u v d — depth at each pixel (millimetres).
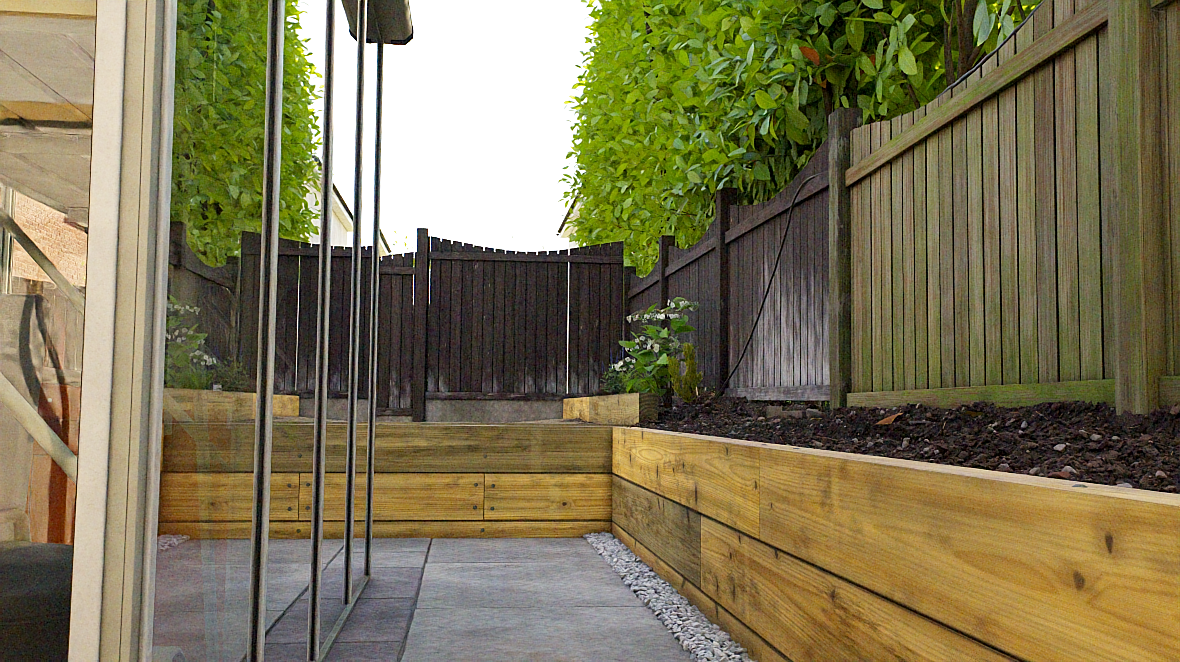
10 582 1140
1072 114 2828
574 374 10423
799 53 4723
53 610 1149
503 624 2878
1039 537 1247
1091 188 2731
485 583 3545
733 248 6394
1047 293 2925
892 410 3827
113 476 1040
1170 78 2440
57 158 1862
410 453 4771
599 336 10492
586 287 10495
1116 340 2528
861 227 4317
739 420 5191
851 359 4392
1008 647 1314
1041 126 2974
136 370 1049
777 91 5245
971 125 3389
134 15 1072
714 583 2840
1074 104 2820
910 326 3819
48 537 1739
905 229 3880
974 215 3356
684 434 3521
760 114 5180
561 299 10458
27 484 1642
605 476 4855
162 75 1097
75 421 1750
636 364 7014
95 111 1056
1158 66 2478
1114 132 2553
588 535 4761
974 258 3350
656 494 3719
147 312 1061
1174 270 2410
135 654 1048
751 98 5326
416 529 4751
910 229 3836
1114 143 2552
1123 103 2521
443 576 3683
